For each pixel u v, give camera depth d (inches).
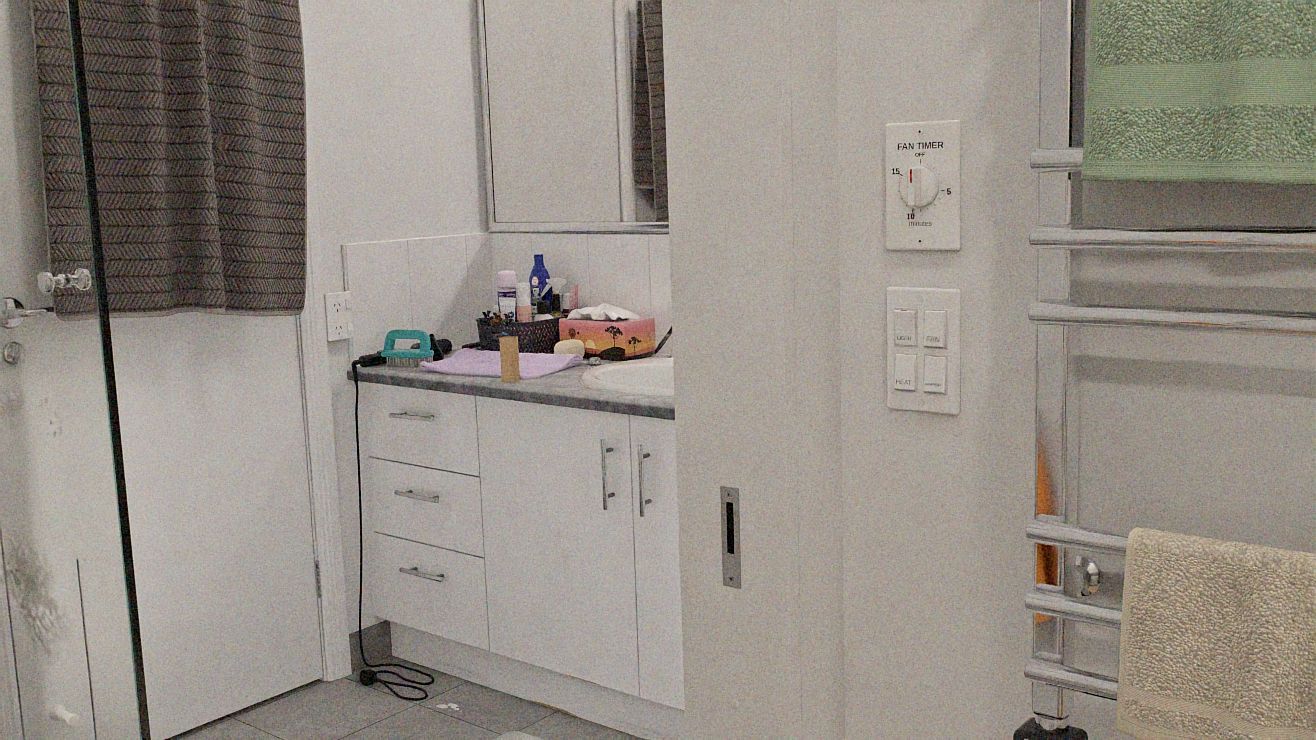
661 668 103.45
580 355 118.37
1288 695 35.90
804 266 46.09
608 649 106.99
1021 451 44.39
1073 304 38.86
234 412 113.68
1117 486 42.40
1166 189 40.09
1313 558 35.45
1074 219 39.34
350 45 120.70
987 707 46.61
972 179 44.15
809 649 48.22
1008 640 45.70
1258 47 33.53
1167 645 37.84
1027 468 44.33
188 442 110.36
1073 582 41.43
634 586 104.10
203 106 104.01
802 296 46.12
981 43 43.27
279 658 119.22
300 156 113.63
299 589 120.44
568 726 111.52
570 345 120.76
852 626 49.87
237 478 114.39
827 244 47.22
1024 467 44.40
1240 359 39.39
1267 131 33.69
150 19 100.68
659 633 103.06
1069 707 41.94
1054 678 40.75
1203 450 40.47
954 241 44.56
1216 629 37.17
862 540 49.03
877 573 48.81
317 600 122.36
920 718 48.48
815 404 47.34
